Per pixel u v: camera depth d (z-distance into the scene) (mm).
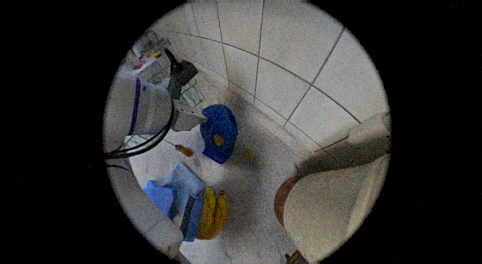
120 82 79
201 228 200
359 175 89
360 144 150
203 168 354
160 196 256
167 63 672
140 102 107
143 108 111
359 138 145
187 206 255
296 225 140
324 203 108
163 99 141
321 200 117
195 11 212
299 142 339
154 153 368
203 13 206
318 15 90
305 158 365
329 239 69
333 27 90
